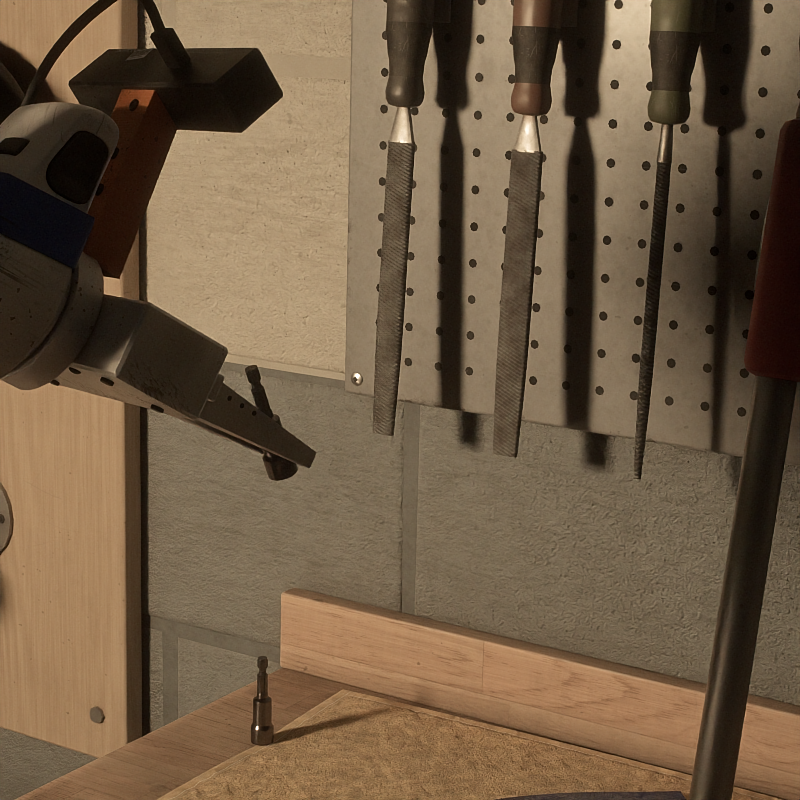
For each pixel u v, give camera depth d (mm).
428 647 1321
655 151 1167
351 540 1369
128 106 835
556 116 1201
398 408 1326
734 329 1159
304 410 1372
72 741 1530
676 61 1100
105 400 1445
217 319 1402
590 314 1212
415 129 1261
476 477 1300
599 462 1245
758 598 705
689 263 1168
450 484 1313
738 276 1151
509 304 1187
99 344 790
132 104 830
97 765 1217
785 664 1196
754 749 1194
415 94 1206
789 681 1196
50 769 1588
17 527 1522
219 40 1357
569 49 1187
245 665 1446
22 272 761
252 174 1361
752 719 1191
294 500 1392
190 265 1408
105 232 821
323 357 1354
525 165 1171
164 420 1448
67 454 1477
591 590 1265
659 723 1229
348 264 1310
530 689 1280
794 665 1193
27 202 759
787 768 1184
